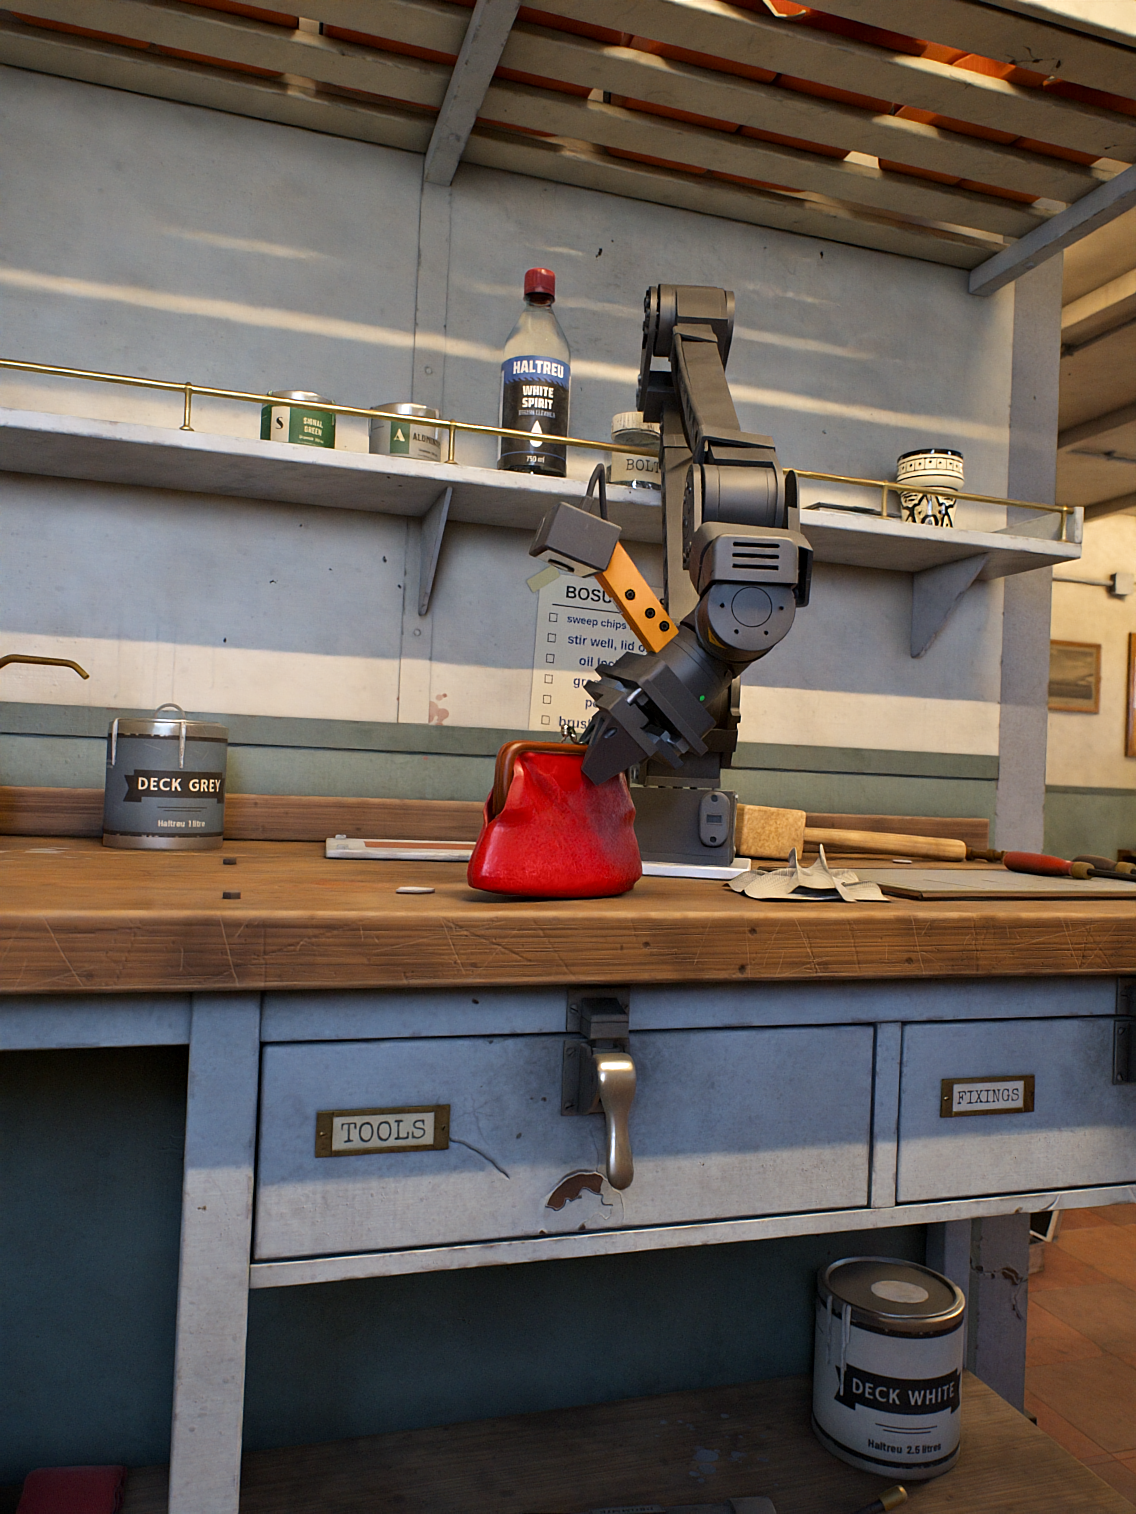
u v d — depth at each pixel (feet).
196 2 3.381
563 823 2.393
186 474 3.610
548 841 2.355
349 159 4.012
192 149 3.847
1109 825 16.060
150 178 3.805
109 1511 3.362
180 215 3.835
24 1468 3.675
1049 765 15.739
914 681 4.734
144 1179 3.791
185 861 2.971
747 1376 4.485
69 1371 3.717
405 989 2.243
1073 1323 6.558
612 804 2.504
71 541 3.726
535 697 4.215
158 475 3.638
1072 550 4.305
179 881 2.456
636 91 3.655
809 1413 4.230
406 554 4.061
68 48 3.555
